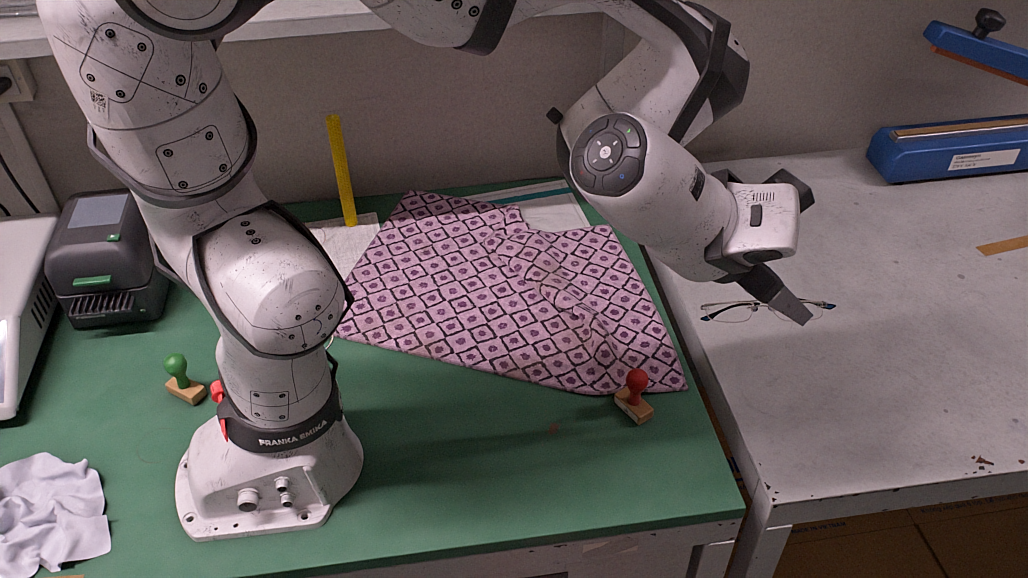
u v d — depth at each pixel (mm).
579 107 744
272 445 901
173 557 936
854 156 1498
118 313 1190
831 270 1272
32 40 965
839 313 1203
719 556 1040
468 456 1031
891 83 1470
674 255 725
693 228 696
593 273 1270
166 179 655
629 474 1006
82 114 1298
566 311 1199
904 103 1503
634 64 718
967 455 1017
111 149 644
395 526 960
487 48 628
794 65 1418
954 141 1401
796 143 1530
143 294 1174
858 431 1047
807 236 1334
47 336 1200
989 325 1180
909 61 1444
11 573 915
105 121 617
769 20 1354
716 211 707
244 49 1264
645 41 716
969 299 1219
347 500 987
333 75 1312
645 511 968
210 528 952
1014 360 1130
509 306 1221
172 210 724
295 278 709
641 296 1231
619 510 970
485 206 1401
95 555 939
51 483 1008
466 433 1057
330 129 1247
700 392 1768
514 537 947
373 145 1408
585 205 1406
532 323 1194
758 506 1015
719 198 712
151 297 1185
